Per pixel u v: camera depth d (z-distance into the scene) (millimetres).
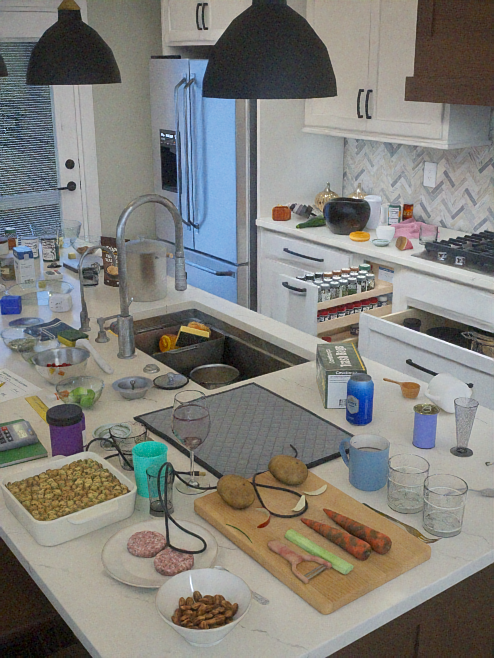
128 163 5324
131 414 2056
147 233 5555
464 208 4031
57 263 3524
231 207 4416
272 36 1458
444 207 4135
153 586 1360
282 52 1452
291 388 2207
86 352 2283
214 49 1520
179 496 1676
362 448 1735
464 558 1464
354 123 4097
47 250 3512
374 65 3904
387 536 1437
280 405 2082
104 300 2996
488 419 2014
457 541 1515
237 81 1466
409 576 1416
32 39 4750
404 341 3320
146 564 1441
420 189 4243
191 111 4547
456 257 3419
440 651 1540
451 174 4054
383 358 3457
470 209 4002
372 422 2003
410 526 1546
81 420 1748
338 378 2047
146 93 5264
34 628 1719
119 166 5292
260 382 2248
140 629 1290
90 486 1630
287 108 4341
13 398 2153
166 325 2958
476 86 3150
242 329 2767
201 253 4800
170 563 1418
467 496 1668
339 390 2058
